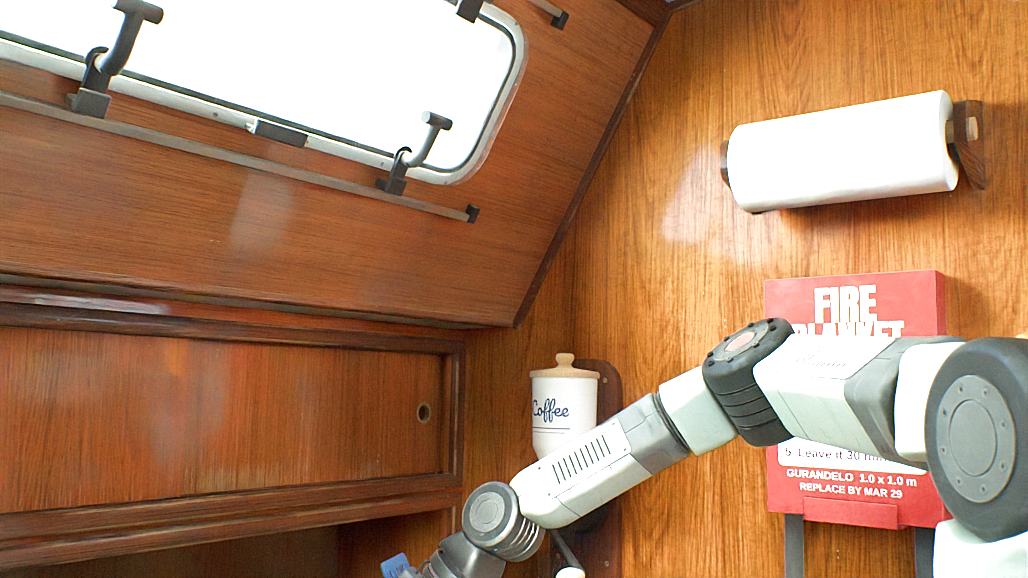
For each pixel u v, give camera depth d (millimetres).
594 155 1271
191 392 1024
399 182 996
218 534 997
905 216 1008
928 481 920
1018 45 954
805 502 992
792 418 772
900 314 953
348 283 1057
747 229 1123
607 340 1234
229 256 919
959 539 506
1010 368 476
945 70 997
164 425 983
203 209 871
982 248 956
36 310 851
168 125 804
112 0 677
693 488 1134
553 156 1212
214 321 1007
